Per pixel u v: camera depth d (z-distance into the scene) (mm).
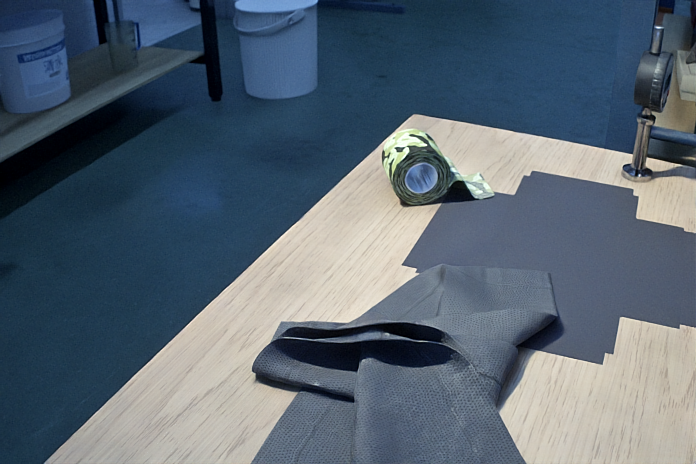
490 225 646
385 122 2454
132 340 1497
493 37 3330
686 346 497
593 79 2832
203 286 1661
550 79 2824
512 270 581
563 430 435
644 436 426
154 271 1717
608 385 467
